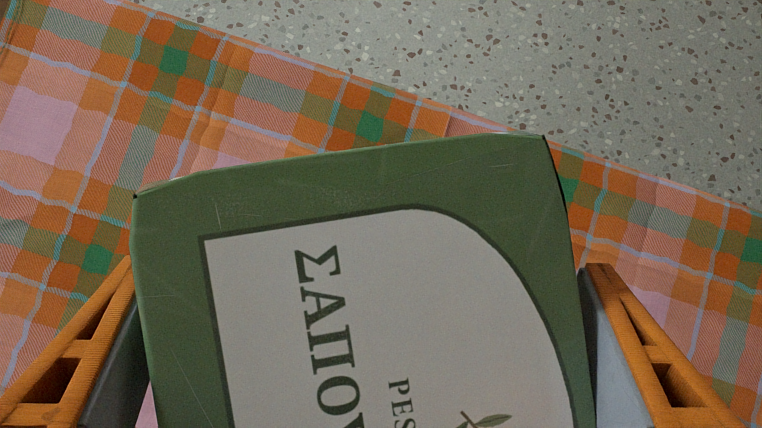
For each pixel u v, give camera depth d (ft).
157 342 0.272
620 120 3.787
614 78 3.819
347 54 3.719
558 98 3.777
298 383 0.283
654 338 0.289
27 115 1.070
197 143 1.083
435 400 0.292
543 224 0.298
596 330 0.308
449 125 1.111
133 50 1.092
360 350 0.287
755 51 3.909
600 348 0.302
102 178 1.065
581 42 3.834
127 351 0.283
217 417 0.278
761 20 3.939
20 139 1.064
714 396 0.262
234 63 1.097
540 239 0.298
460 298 0.293
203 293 0.275
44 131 1.068
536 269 0.298
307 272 0.282
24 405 0.245
